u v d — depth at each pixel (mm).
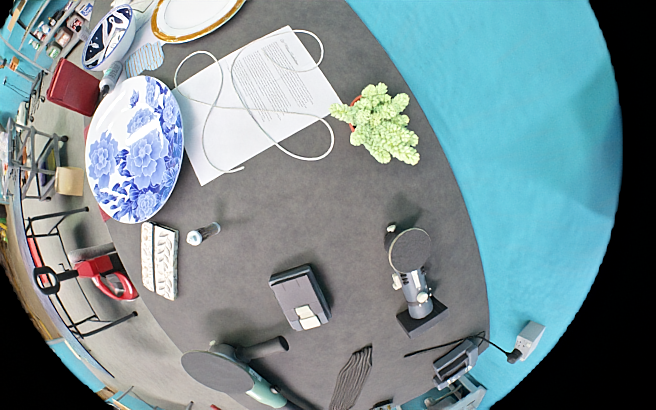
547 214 171
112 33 442
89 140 376
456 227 383
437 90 363
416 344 338
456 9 223
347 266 377
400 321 326
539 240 188
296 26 448
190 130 414
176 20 451
